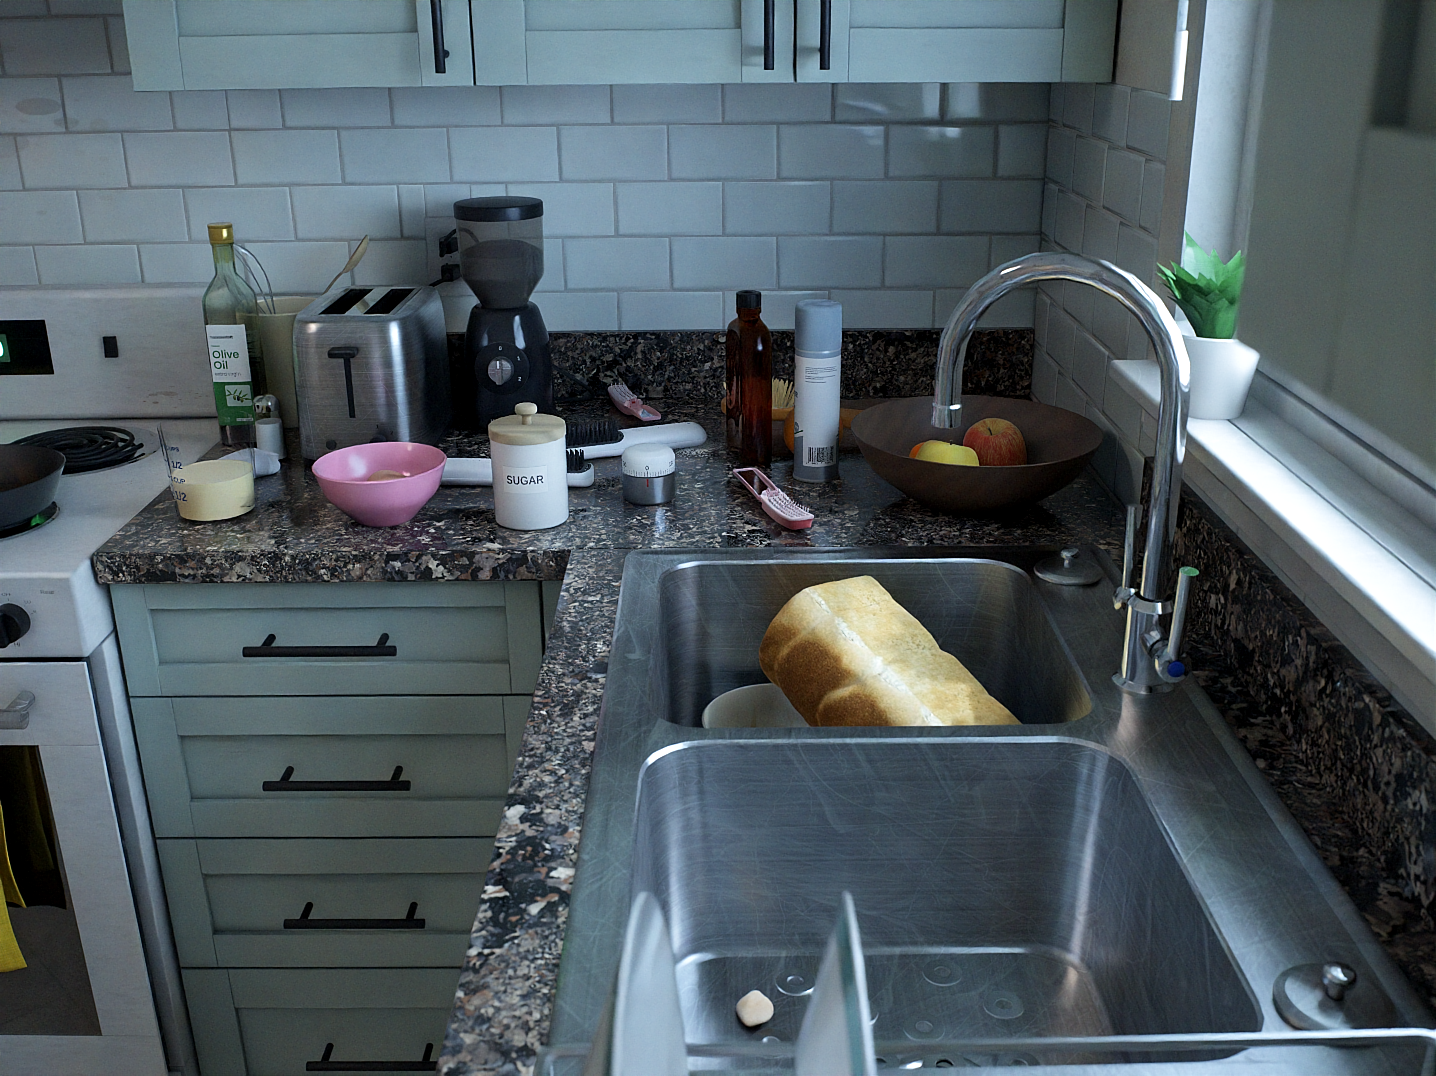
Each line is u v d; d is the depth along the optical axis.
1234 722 1.122
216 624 1.558
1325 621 1.059
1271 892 0.902
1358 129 0.289
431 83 1.600
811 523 1.561
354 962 1.716
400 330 1.698
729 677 1.489
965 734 1.103
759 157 1.952
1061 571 1.398
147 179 1.956
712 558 1.458
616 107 1.926
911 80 1.603
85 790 1.543
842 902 0.487
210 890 1.686
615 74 1.598
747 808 1.114
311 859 1.661
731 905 1.141
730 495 1.651
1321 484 1.092
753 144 1.946
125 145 1.938
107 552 1.493
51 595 1.464
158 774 1.618
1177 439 1.092
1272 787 1.023
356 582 1.532
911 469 1.515
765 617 1.469
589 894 0.905
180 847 1.654
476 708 1.589
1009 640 1.448
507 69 1.595
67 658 1.513
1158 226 1.456
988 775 1.106
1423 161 0.263
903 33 1.584
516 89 1.916
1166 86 1.427
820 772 1.105
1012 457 1.629
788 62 1.595
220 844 1.653
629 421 1.947
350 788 1.575
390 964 1.717
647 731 1.112
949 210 1.980
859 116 1.933
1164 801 1.008
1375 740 0.941
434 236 1.985
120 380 1.978
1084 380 1.759
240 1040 1.761
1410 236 0.268
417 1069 1.721
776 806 1.113
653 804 1.081
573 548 1.495
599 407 2.016
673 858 1.112
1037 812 1.117
